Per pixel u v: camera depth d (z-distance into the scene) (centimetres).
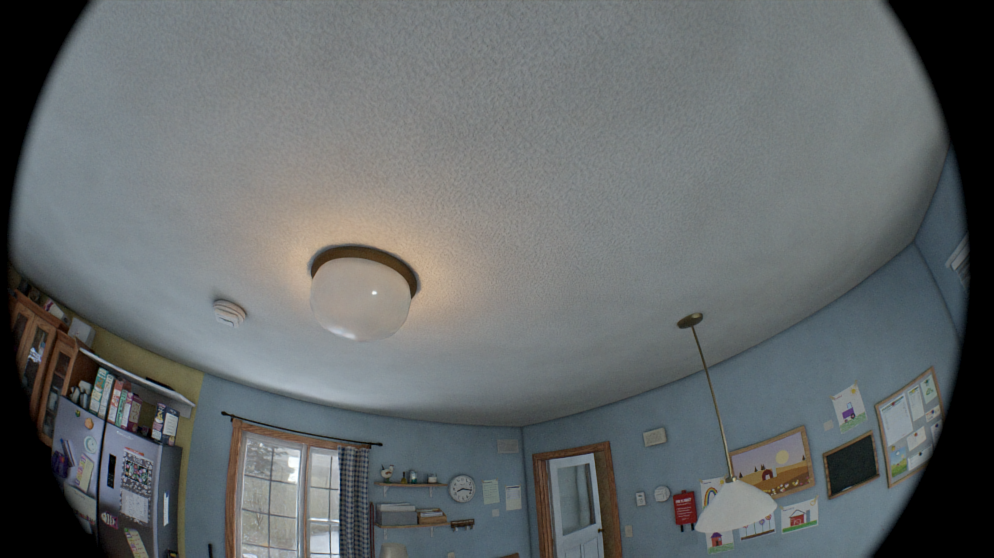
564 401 229.4
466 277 82.2
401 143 49.1
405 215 62.9
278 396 206.2
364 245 69.6
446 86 41.5
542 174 56.2
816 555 66.1
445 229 67.0
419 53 36.9
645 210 64.5
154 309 92.6
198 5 21.8
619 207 63.7
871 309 104.4
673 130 47.6
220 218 57.3
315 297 66.9
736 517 60.7
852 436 89.7
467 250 73.2
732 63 35.2
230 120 39.4
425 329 106.9
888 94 26.0
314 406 221.7
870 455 71.5
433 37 35.1
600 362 151.5
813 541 74.8
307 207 58.5
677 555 148.9
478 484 270.5
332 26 31.5
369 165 52.1
